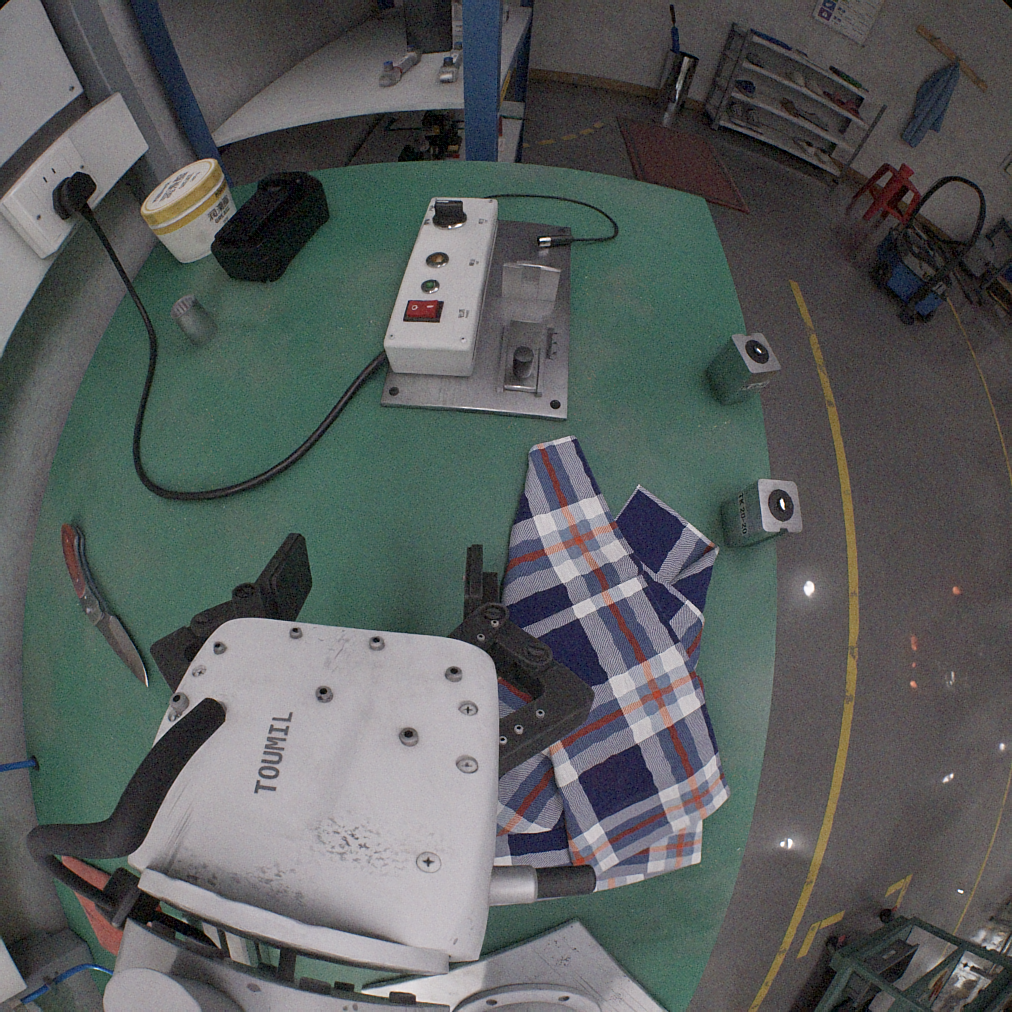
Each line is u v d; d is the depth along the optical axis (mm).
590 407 316
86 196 169
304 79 412
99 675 245
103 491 286
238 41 295
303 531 286
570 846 229
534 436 308
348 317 332
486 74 317
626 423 314
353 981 191
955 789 892
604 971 196
